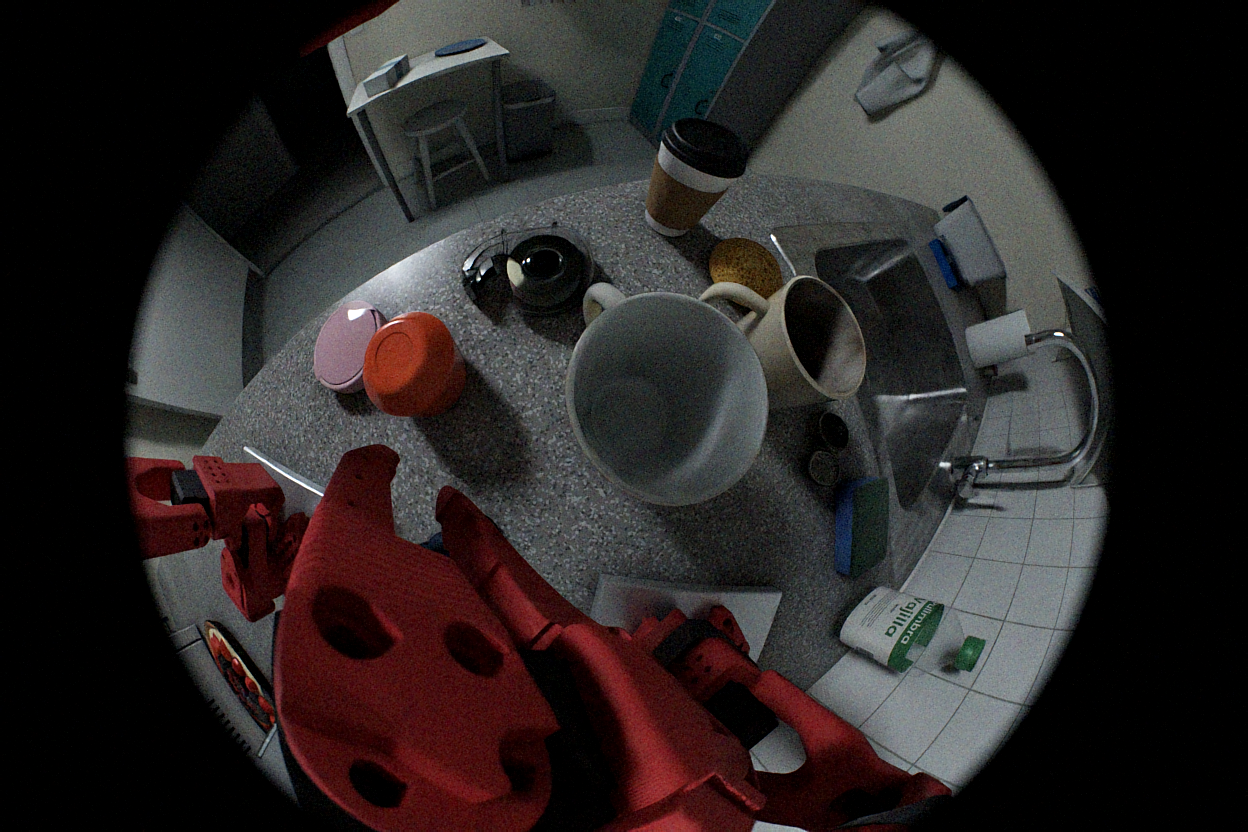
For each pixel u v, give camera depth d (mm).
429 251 208
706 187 174
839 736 59
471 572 64
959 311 427
